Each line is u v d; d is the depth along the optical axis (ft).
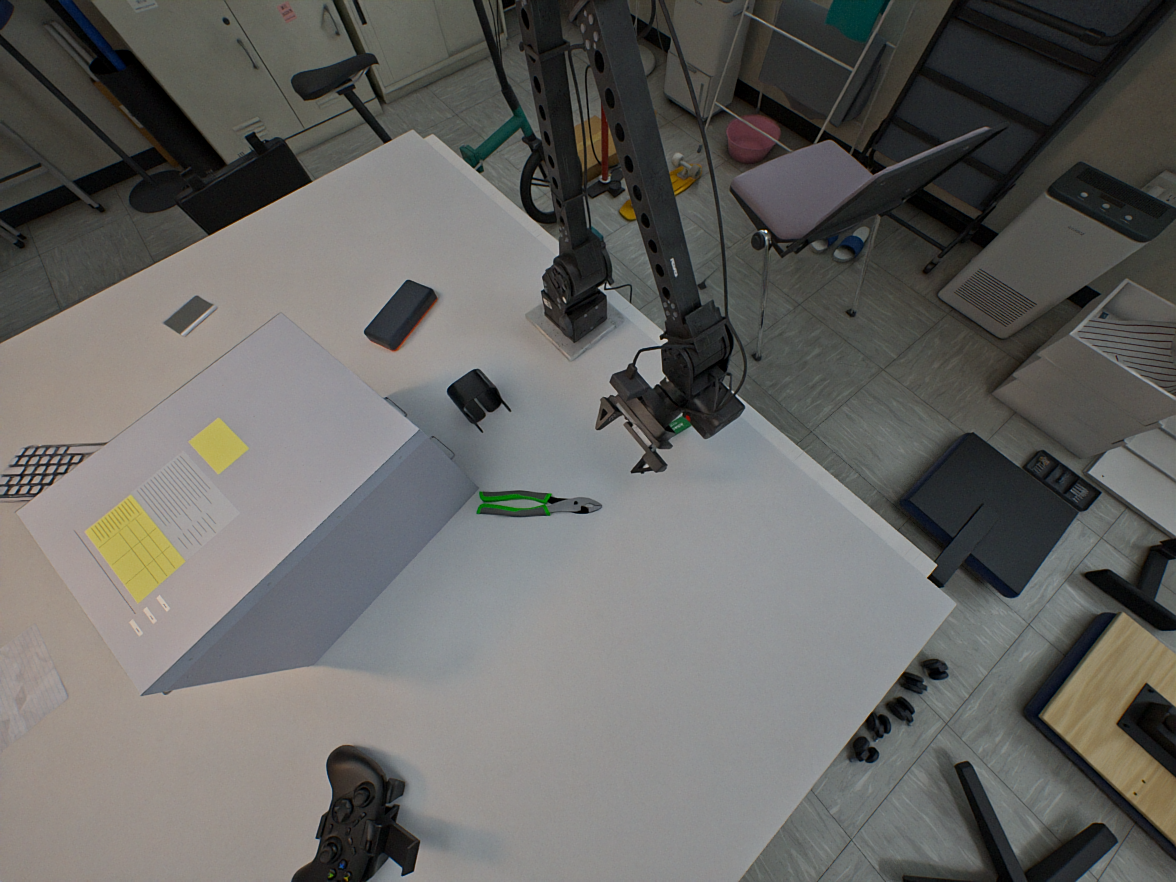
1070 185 4.581
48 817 1.893
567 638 2.092
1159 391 4.265
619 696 1.990
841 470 5.222
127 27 5.760
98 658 2.133
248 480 1.580
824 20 5.915
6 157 6.793
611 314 2.780
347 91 4.321
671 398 2.141
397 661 2.080
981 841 3.859
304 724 1.992
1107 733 3.948
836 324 6.047
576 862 1.769
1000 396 5.475
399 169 3.471
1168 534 4.791
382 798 1.760
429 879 1.765
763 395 5.654
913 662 4.410
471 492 2.352
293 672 2.077
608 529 2.291
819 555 2.203
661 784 1.858
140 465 1.618
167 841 1.845
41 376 2.800
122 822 1.876
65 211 7.485
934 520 4.637
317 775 1.914
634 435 2.022
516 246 3.105
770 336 6.008
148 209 7.395
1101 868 3.769
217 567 1.461
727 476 2.382
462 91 8.467
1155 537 4.805
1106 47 4.188
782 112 7.614
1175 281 5.198
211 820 1.867
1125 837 3.842
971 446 5.075
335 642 2.122
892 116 5.766
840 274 6.388
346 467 1.586
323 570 1.684
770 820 1.800
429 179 3.413
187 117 6.728
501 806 1.848
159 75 6.216
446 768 1.907
